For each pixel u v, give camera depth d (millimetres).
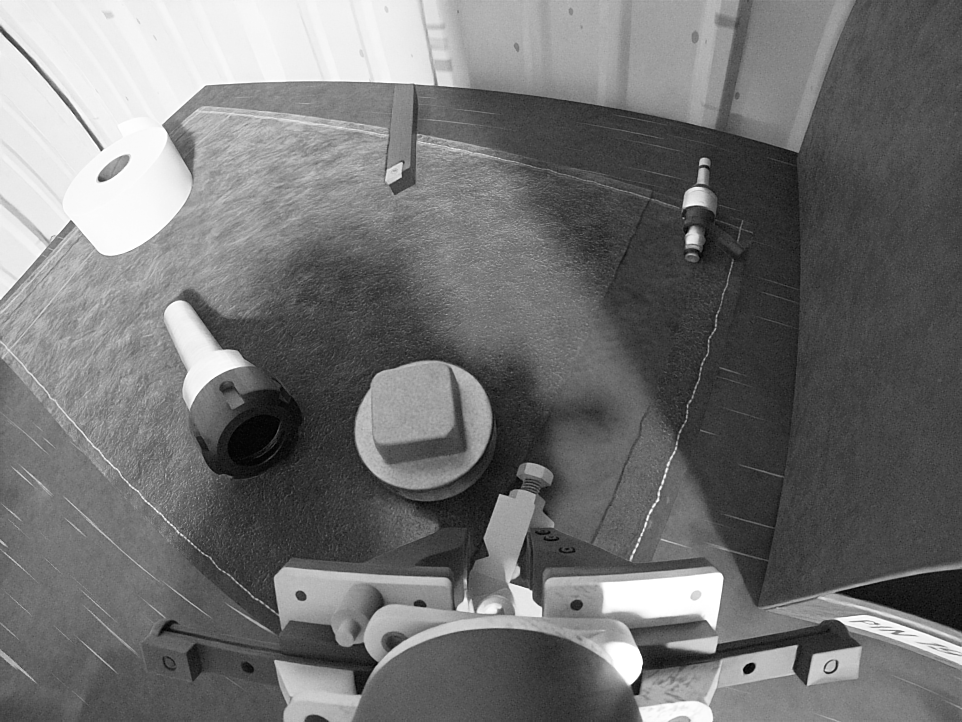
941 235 111
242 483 233
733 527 198
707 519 202
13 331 319
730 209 294
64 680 185
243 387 203
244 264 313
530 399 240
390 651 87
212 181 372
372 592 107
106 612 202
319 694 87
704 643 100
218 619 199
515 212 306
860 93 190
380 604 107
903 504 101
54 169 727
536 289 274
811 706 153
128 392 270
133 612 201
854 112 196
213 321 290
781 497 198
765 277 264
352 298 285
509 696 63
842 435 153
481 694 63
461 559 163
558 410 236
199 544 217
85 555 219
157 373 275
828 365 185
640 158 326
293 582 111
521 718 58
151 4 455
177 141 424
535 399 240
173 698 179
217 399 198
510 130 356
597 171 322
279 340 276
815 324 215
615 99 391
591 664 77
